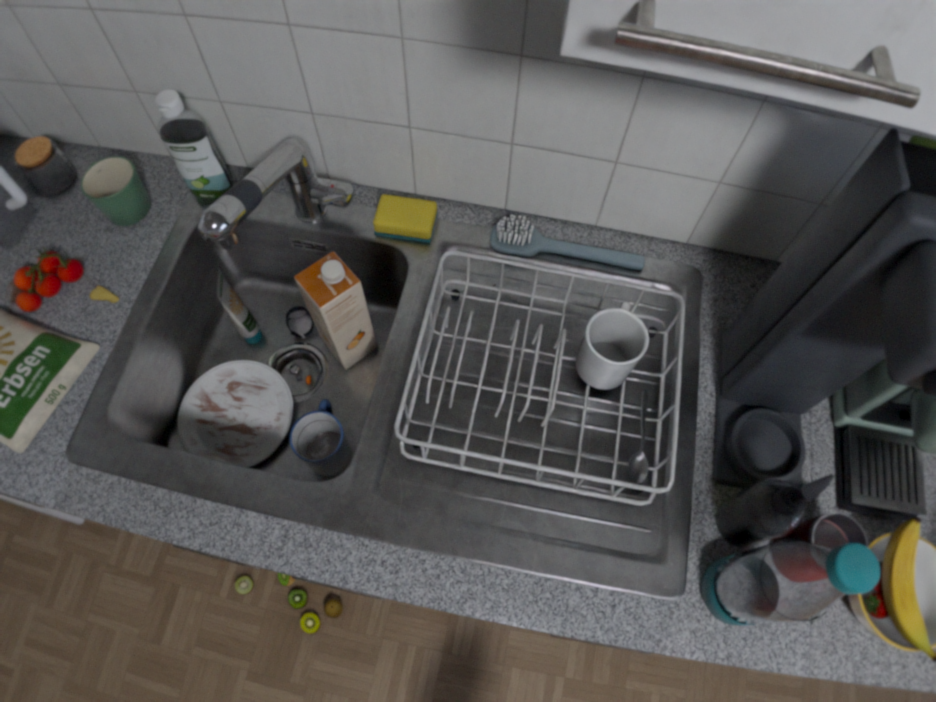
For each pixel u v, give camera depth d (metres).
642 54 0.327
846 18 0.278
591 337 0.841
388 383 0.843
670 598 0.725
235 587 1.524
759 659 0.694
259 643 1.493
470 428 0.811
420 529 0.758
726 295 0.918
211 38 0.769
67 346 0.829
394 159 0.921
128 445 0.796
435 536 0.754
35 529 1.596
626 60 0.333
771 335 0.691
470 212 0.977
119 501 0.764
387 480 0.794
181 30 0.764
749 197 0.834
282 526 0.757
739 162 0.782
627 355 0.842
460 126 0.833
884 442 0.781
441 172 0.927
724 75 0.327
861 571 0.479
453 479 0.796
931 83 0.296
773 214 0.852
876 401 0.730
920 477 0.760
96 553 1.575
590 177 0.870
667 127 0.758
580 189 0.897
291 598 1.516
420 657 1.490
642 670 1.482
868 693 1.448
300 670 1.469
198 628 1.503
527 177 0.898
